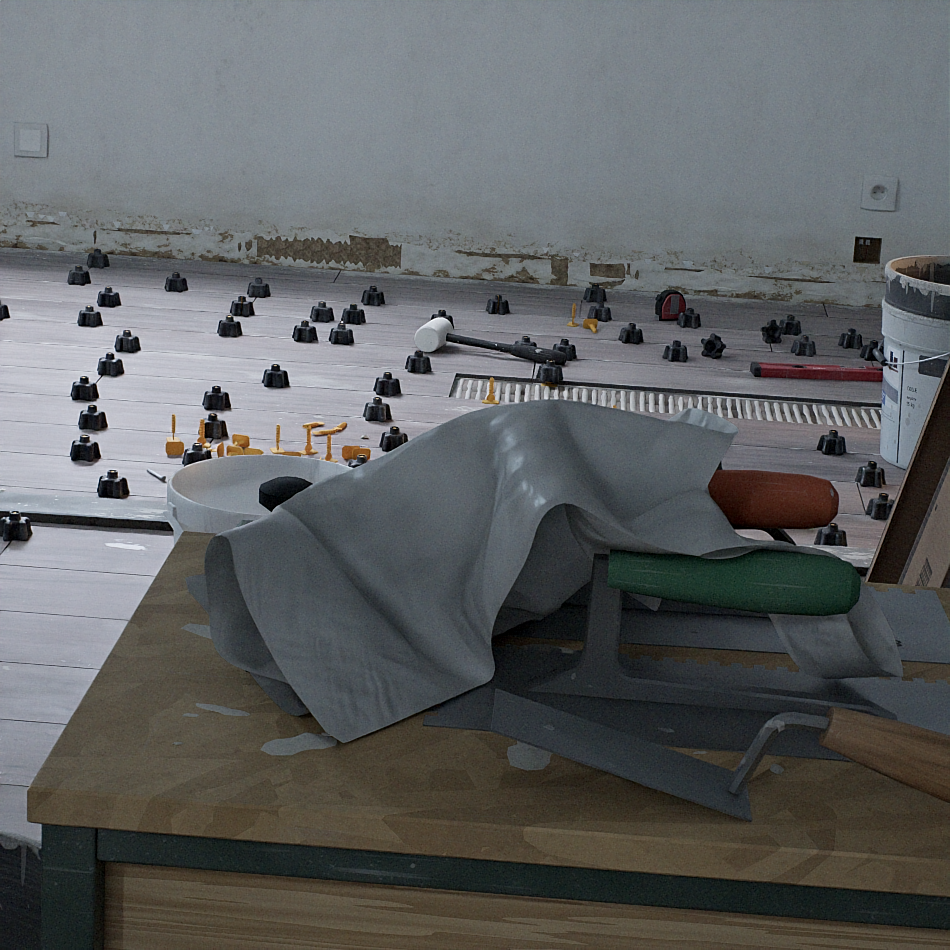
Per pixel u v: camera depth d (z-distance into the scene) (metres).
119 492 4.131
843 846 1.071
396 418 4.727
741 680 1.258
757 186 5.906
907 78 5.809
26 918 2.014
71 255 6.021
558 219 5.962
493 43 5.852
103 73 5.935
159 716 1.169
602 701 1.219
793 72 5.823
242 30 5.883
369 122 5.926
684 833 1.075
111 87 5.944
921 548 2.938
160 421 4.610
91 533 3.944
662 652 1.293
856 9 5.771
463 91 5.889
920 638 1.334
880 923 1.082
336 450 4.489
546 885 1.087
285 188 5.986
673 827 1.081
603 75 5.856
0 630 3.497
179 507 3.208
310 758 1.131
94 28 5.906
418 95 5.899
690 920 1.115
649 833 1.073
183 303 5.581
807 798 1.119
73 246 6.062
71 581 3.716
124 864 1.126
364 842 1.079
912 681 1.272
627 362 5.275
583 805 1.098
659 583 1.197
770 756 1.165
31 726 3.167
